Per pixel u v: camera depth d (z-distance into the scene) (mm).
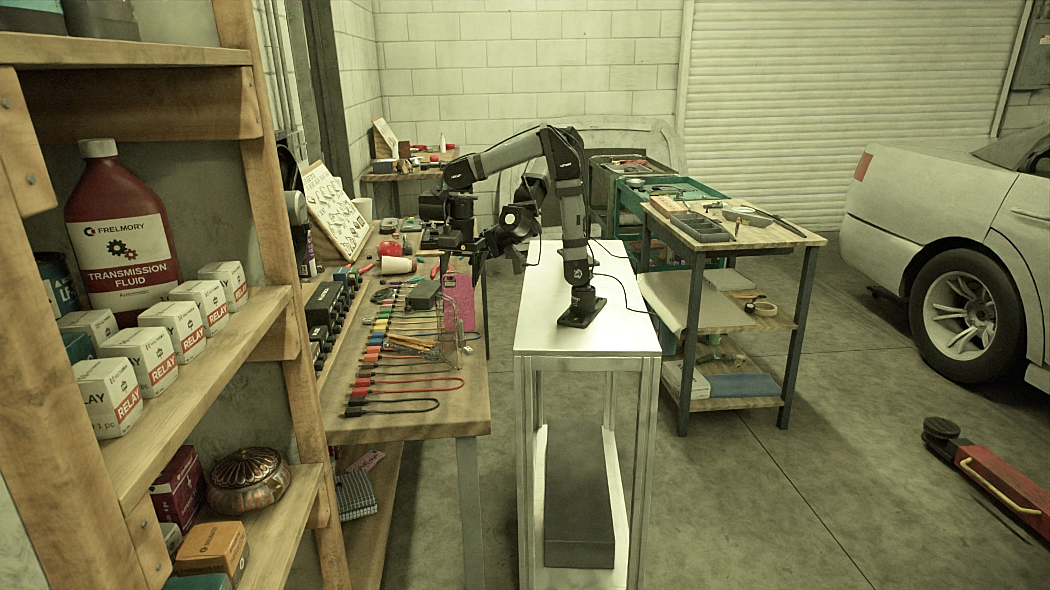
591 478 1880
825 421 2586
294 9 3031
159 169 816
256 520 856
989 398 2737
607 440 2235
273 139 813
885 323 3531
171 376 592
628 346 1288
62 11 515
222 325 716
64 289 690
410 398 1155
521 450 1382
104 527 415
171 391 580
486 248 1535
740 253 2396
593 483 1857
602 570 1663
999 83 5121
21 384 353
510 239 1499
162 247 710
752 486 2199
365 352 1356
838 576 1810
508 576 1832
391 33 4570
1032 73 5059
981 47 5001
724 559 1879
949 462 2310
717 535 1975
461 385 1200
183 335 624
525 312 1476
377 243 2197
